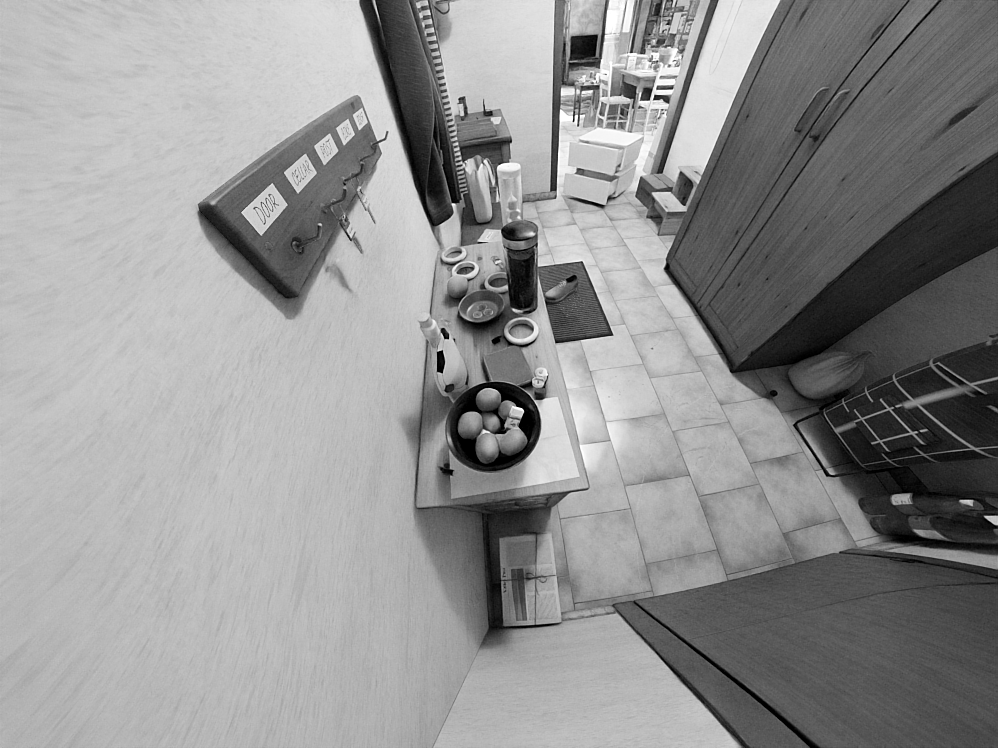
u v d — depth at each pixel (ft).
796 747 0.895
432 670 1.343
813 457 3.642
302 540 0.730
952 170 1.737
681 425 4.156
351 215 1.239
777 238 3.222
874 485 3.309
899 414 2.563
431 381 1.895
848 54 2.140
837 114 2.266
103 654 0.329
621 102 10.561
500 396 1.502
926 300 2.841
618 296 5.806
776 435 3.893
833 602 1.823
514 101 6.145
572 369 4.906
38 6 0.371
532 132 6.810
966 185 1.772
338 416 1.002
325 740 0.621
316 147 0.902
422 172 2.299
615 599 3.064
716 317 4.649
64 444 0.320
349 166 1.143
